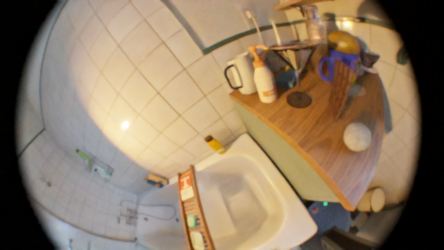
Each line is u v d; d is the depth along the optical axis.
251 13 0.193
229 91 0.422
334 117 0.095
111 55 0.142
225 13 0.203
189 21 0.198
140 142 0.408
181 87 0.345
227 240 0.336
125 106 0.285
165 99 0.348
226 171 0.693
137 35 0.154
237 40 0.288
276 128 0.192
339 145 0.072
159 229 0.535
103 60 0.129
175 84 0.330
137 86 0.270
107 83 0.191
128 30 0.121
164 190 0.673
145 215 0.568
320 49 0.113
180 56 0.273
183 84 0.341
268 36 0.290
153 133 0.411
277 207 0.348
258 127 0.328
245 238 0.280
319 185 0.091
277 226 0.199
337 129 0.086
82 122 0.168
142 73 0.252
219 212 0.625
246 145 0.538
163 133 0.432
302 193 0.189
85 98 0.142
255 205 0.540
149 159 0.493
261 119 0.252
